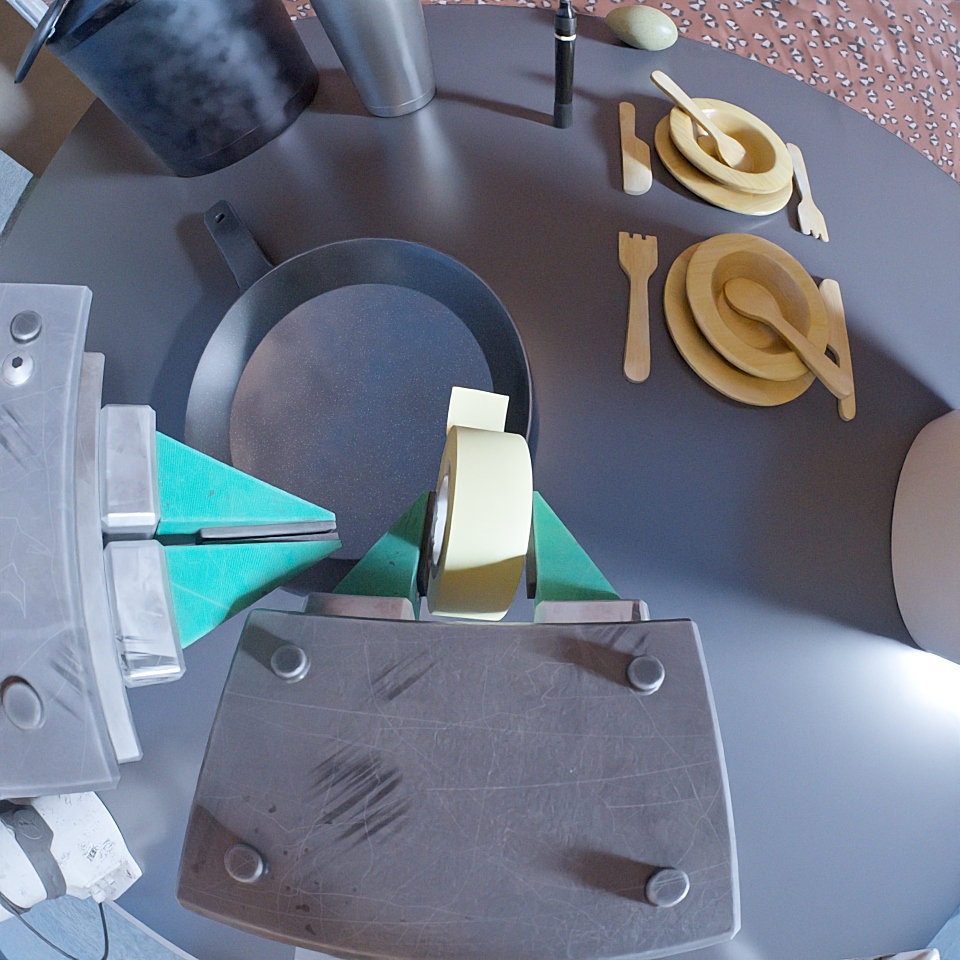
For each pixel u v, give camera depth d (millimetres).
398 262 320
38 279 412
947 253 285
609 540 307
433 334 327
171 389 357
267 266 320
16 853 183
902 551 260
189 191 383
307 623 79
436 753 62
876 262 298
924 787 241
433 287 324
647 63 342
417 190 349
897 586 268
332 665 73
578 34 355
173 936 309
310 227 356
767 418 301
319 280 333
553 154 339
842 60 250
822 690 276
